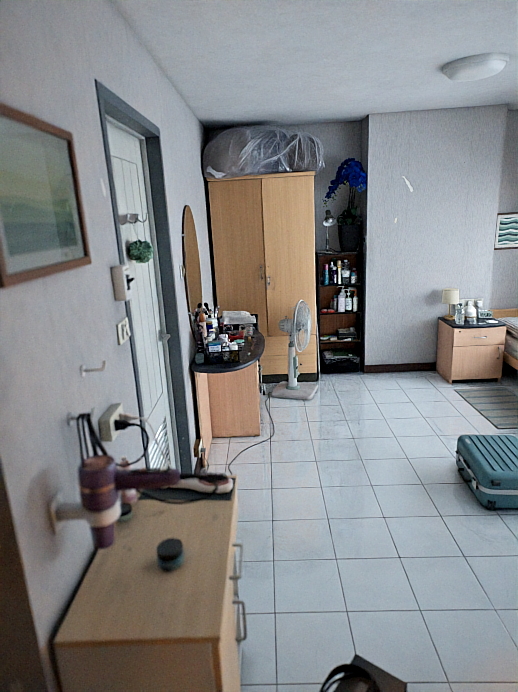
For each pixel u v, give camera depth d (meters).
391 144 4.125
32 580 0.985
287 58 2.434
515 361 4.117
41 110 1.118
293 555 2.301
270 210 4.105
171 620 1.058
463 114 4.052
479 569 2.165
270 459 3.181
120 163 2.022
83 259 1.271
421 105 3.849
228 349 2.919
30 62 1.079
